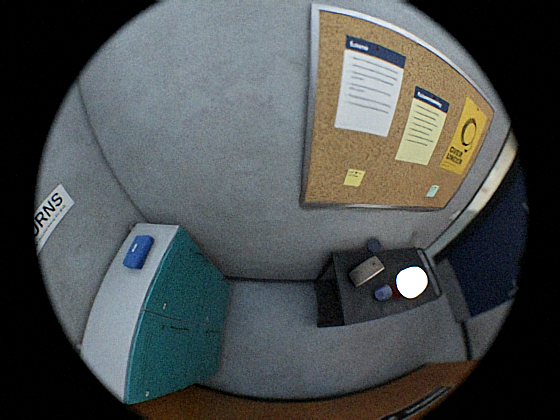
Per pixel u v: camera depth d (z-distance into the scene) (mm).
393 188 550
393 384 515
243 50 241
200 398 453
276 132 433
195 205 690
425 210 653
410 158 433
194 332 669
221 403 467
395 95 284
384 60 213
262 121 406
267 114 390
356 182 545
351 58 234
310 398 646
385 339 957
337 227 786
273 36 213
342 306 643
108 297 343
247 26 184
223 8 126
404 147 406
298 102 360
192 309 709
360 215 708
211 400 472
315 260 1100
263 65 279
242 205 683
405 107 302
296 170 538
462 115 227
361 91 302
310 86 310
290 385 758
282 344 1053
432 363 506
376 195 587
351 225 770
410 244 942
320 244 921
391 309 586
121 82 205
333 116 372
